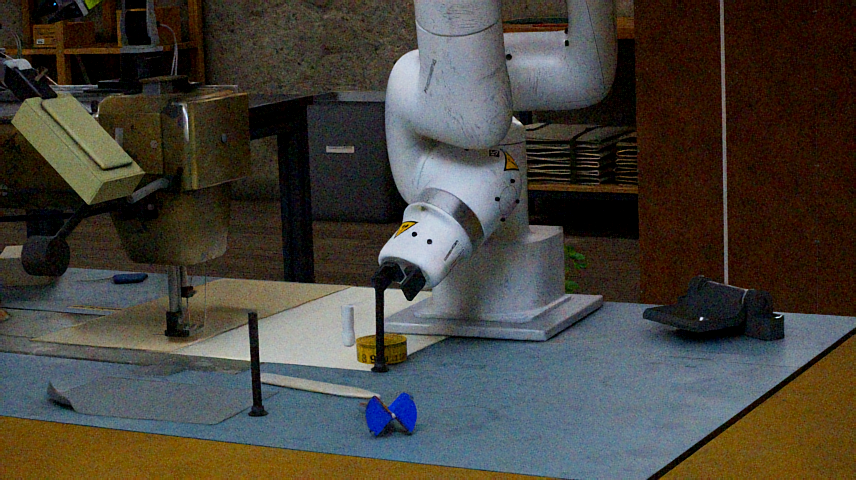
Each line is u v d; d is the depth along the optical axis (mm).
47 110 1790
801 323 1991
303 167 4210
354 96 8407
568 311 2033
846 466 1482
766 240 4572
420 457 1558
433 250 1848
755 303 1930
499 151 1906
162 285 2335
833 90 4379
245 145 1974
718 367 1818
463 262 1898
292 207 4216
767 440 1565
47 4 3982
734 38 4553
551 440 1593
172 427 1678
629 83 7945
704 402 1693
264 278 6941
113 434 1661
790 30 4438
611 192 7418
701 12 4610
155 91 1944
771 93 4501
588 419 1653
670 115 4722
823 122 4411
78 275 2423
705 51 4619
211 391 1794
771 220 4553
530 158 7636
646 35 4738
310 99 4194
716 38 4590
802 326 1976
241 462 1563
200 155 1905
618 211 8060
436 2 1765
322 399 1757
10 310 2217
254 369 1702
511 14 8139
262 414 1706
